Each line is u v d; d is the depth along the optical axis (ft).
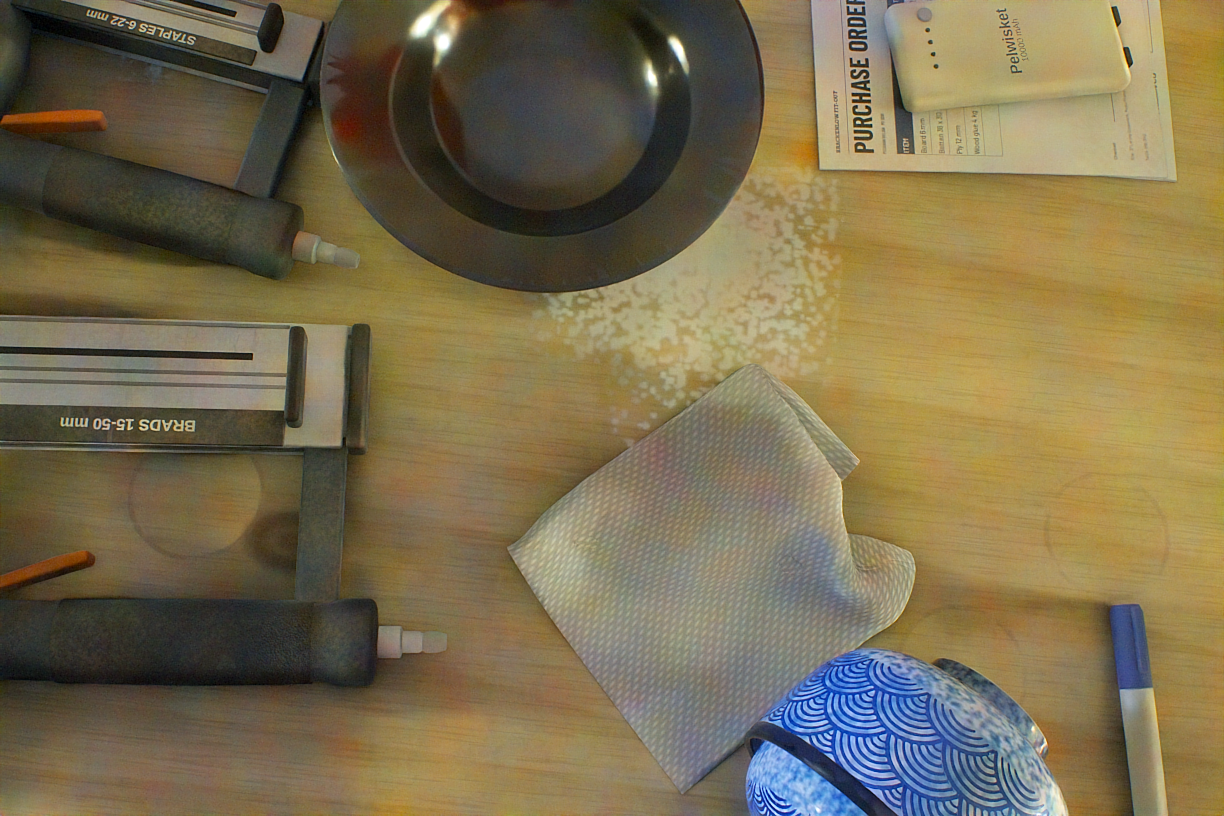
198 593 2.082
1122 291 2.326
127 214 2.117
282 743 2.030
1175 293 2.332
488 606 2.106
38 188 2.116
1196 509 2.228
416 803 2.020
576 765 2.050
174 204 2.119
